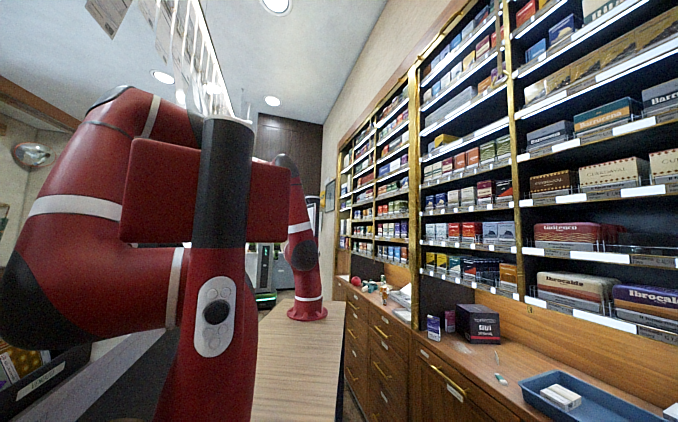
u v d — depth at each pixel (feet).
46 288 0.868
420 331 3.406
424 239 3.588
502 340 3.198
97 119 1.263
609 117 1.663
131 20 5.856
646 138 1.630
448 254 3.265
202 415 0.919
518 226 2.150
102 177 1.161
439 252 3.583
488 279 2.713
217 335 0.996
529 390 1.964
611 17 1.629
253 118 10.867
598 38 1.820
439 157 3.474
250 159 1.225
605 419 1.831
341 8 5.362
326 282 8.734
